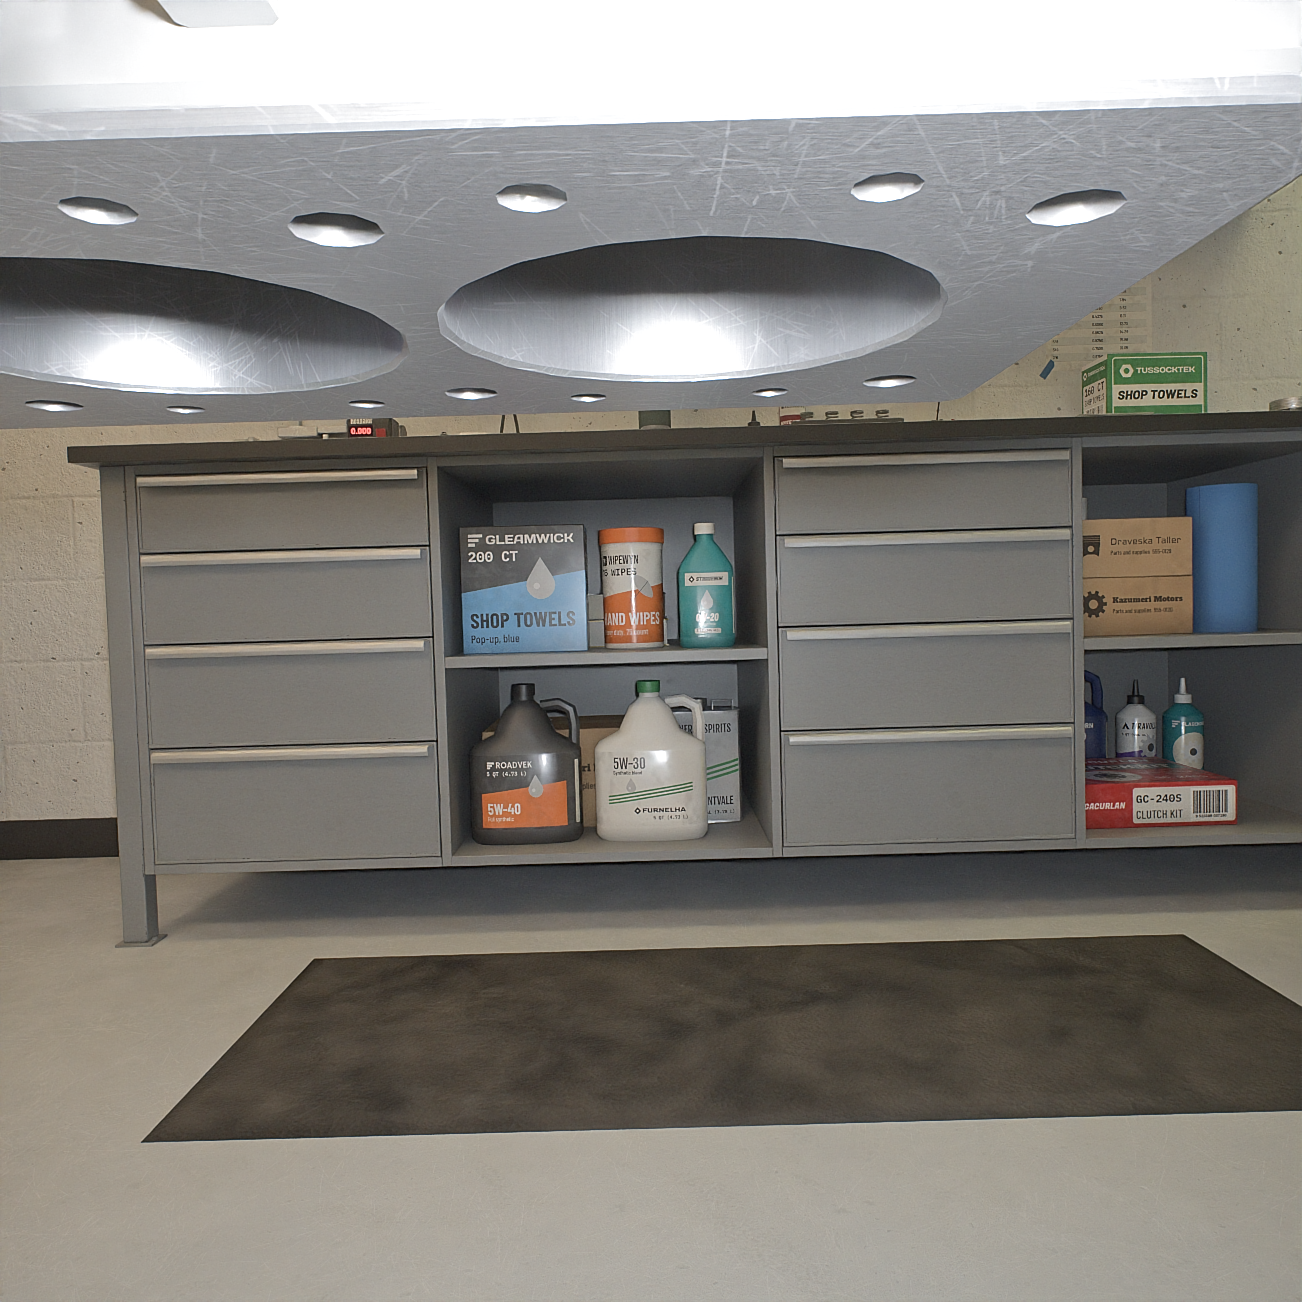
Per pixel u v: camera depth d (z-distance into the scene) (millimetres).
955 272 148
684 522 2457
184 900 2137
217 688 1827
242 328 214
